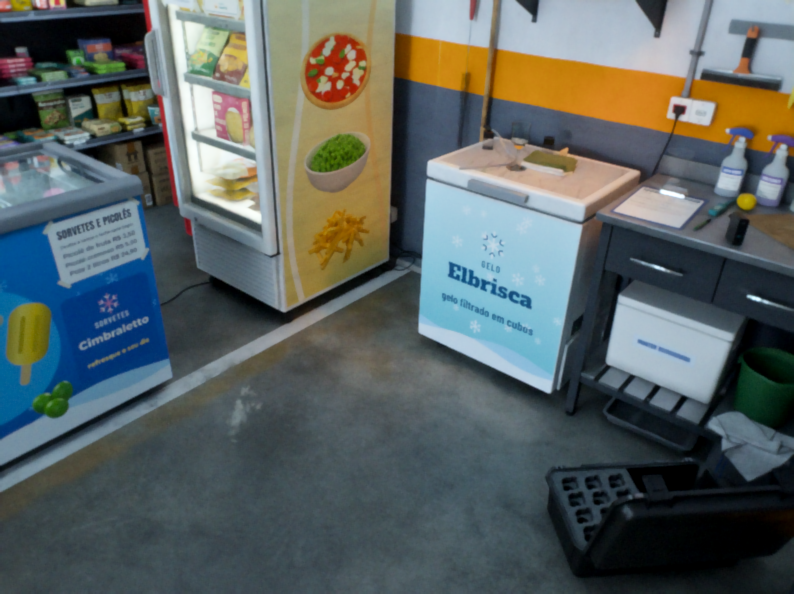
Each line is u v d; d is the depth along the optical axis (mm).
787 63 2096
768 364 2248
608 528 1617
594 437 2414
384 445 2340
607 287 2617
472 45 2801
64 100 3759
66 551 1905
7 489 2103
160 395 2543
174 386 2595
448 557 1931
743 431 2129
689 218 2068
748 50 2104
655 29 2305
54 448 2271
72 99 3776
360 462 2261
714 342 2155
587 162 2517
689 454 2351
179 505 2069
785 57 2093
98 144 3699
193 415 2447
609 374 2400
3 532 1956
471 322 2642
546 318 2394
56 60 3778
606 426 2471
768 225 2040
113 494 2099
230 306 3151
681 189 2252
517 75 2718
